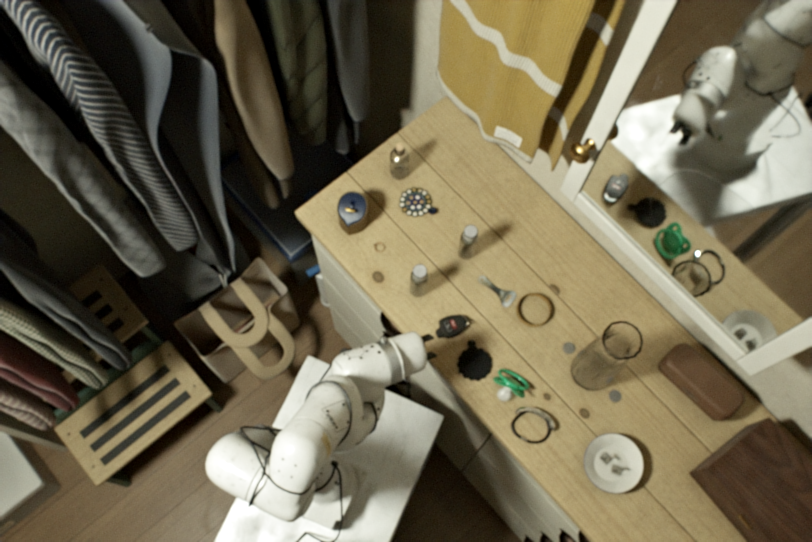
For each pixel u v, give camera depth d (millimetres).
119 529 2214
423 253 1476
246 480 1076
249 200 2237
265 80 1222
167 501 2235
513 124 1265
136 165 1172
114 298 1922
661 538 1325
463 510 2222
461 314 1440
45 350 1472
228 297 2180
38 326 1441
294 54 1220
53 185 1882
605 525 1331
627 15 1012
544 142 1319
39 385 1535
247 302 2052
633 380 1403
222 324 2035
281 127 1363
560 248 1476
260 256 2447
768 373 1311
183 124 1254
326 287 1927
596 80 1155
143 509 2229
